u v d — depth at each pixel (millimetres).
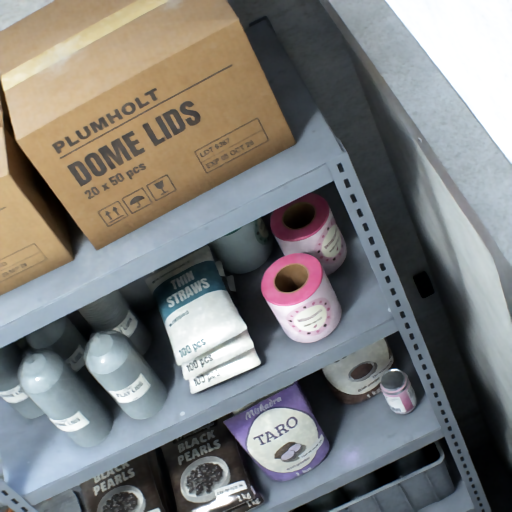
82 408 1933
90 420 1962
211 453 2335
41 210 1631
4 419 2137
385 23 1340
